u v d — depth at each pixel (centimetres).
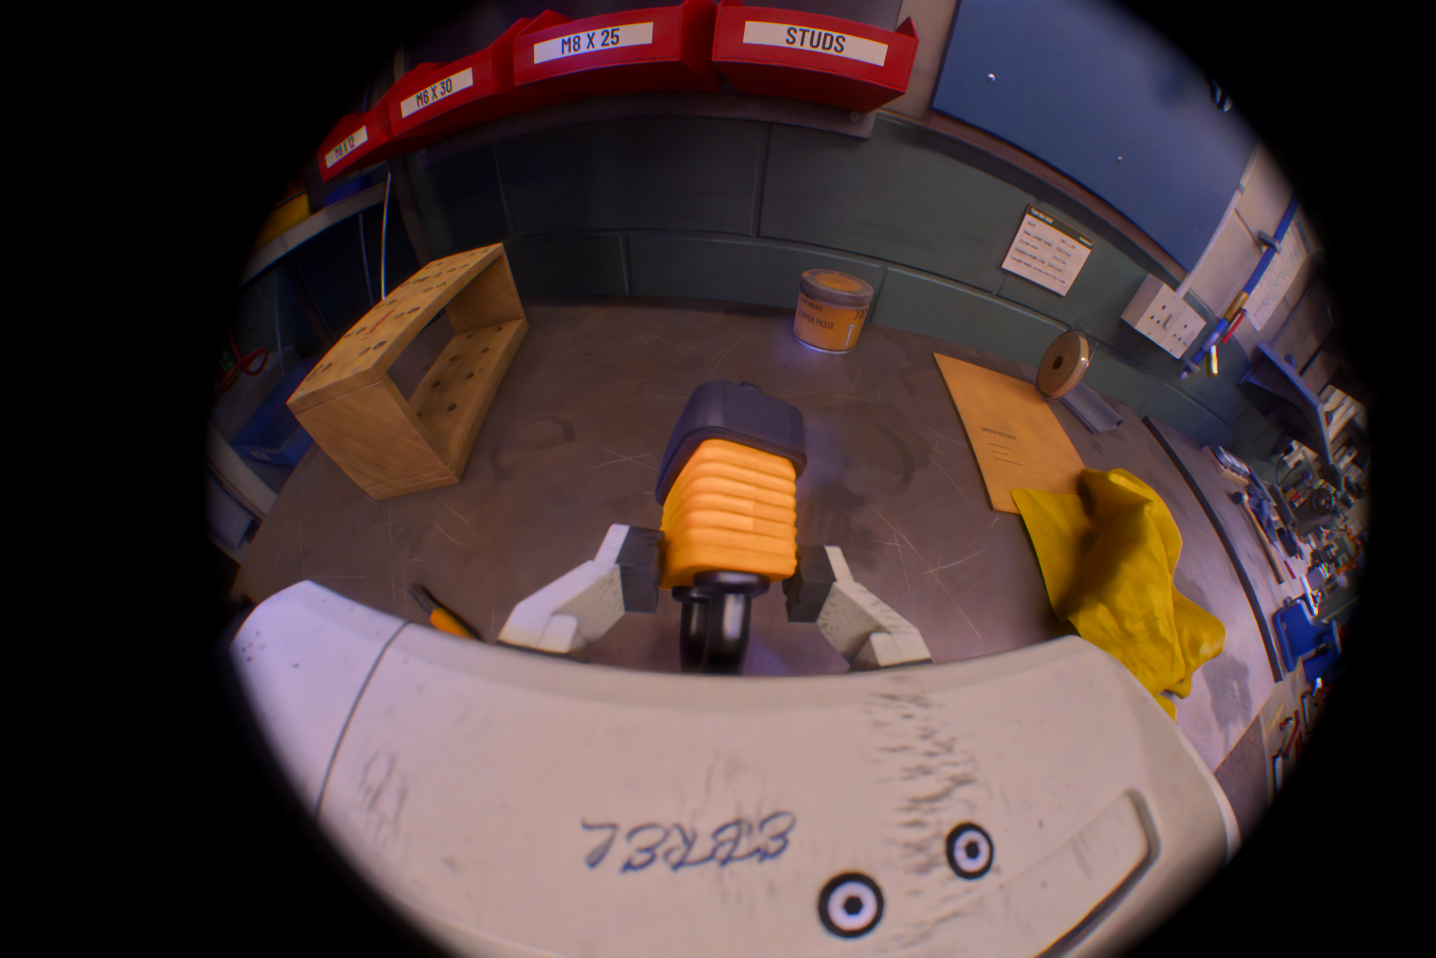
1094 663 5.6
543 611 5.1
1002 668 5.4
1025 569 24.7
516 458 24.0
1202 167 15.2
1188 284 31.2
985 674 5.2
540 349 34.2
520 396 28.7
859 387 37.2
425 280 20.0
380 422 14.1
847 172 32.7
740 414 9.0
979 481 30.6
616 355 34.9
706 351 37.4
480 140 22.1
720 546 7.4
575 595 5.7
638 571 7.1
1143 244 30.9
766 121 27.2
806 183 34.1
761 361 37.6
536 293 44.0
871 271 43.6
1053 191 29.7
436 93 8.7
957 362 46.0
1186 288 31.9
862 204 35.9
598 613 6.6
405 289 18.8
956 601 22.2
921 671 5.2
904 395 37.8
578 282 43.6
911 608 21.5
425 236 30.7
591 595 6.2
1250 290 24.2
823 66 13.9
